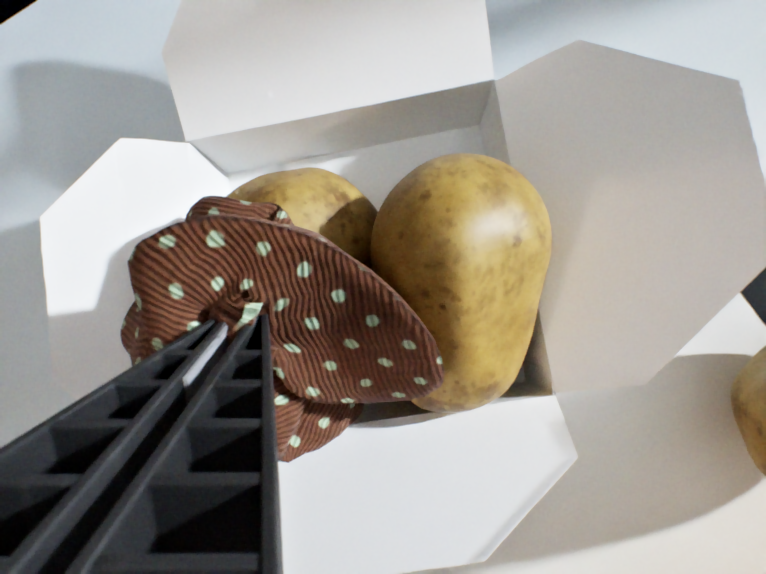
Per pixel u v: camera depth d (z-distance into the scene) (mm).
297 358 158
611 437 220
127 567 61
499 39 246
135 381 106
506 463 175
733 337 219
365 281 139
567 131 191
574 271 189
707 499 213
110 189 204
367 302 143
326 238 167
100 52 271
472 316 157
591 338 185
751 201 158
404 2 201
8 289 261
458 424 190
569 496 219
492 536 158
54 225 193
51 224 193
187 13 205
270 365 113
